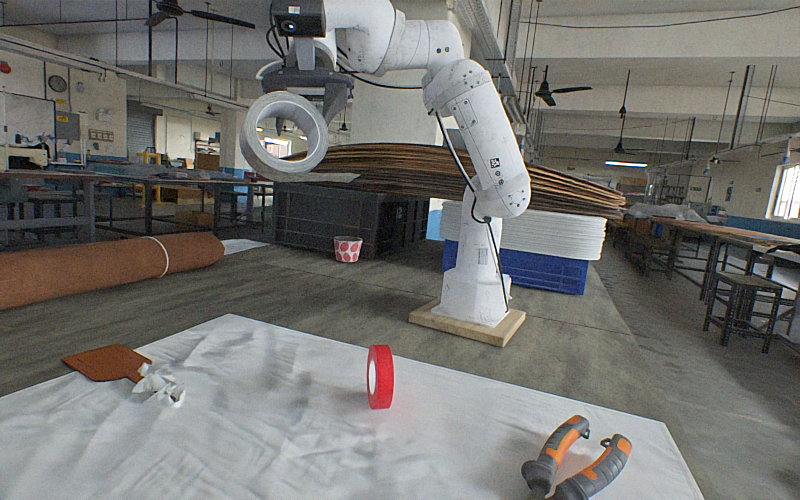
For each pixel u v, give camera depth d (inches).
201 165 415.25
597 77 273.07
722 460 67.13
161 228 228.42
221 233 231.19
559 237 42.71
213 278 37.66
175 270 36.94
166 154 502.65
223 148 404.36
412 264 52.49
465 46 93.49
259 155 19.27
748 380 100.09
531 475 14.64
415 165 50.47
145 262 33.66
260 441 16.07
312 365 22.73
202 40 255.27
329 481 14.35
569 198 45.68
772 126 356.31
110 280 31.27
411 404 19.77
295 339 25.95
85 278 29.38
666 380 95.53
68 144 277.99
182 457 14.81
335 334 27.46
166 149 511.56
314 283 39.28
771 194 369.62
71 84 313.36
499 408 20.18
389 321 30.94
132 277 32.98
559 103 300.70
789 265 124.65
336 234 53.76
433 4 79.32
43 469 13.64
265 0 199.29
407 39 26.89
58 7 238.92
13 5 243.20
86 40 289.95
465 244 30.94
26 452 14.32
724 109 255.44
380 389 17.73
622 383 24.34
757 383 98.85
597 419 20.06
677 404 84.53
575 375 24.80
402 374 22.71
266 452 15.49
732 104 265.63
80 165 283.38
